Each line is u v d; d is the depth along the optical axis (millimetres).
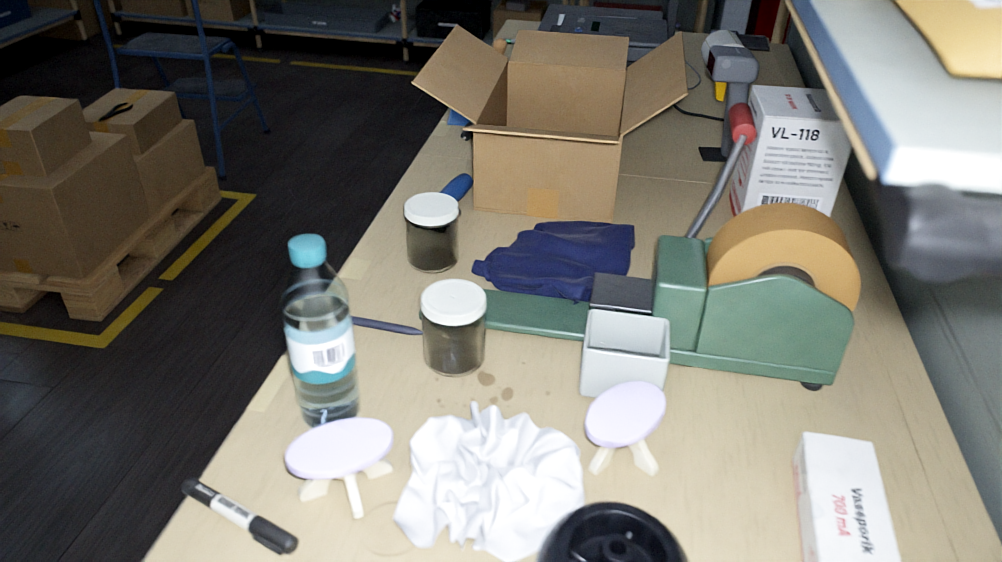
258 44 4432
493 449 751
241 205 2925
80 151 2279
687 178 1291
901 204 340
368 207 2937
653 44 1449
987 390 781
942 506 723
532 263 1027
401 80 4129
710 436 790
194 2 2767
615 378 800
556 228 1104
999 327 773
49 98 2250
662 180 1283
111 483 1797
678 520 701
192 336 2256
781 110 1049
